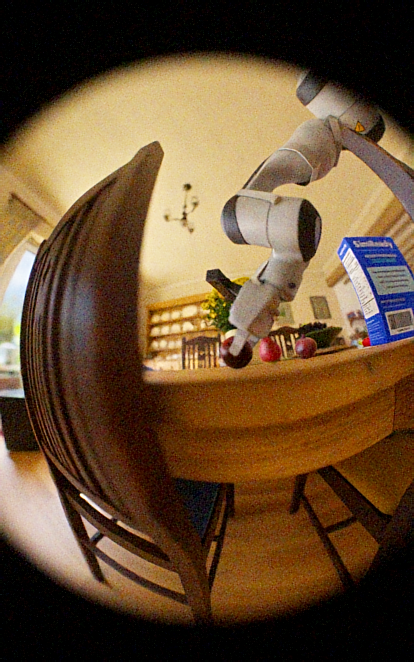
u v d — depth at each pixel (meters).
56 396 0.079
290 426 0.120
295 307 2.740
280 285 0.212
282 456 0.113
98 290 0.050
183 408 0.096
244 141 0.527
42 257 0.129
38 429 0.121
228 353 0.255
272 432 0.123
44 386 0.090
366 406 0.098
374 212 0.676
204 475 0.124
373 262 0.171
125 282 0.067
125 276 0.066
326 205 1.093
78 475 0.083
